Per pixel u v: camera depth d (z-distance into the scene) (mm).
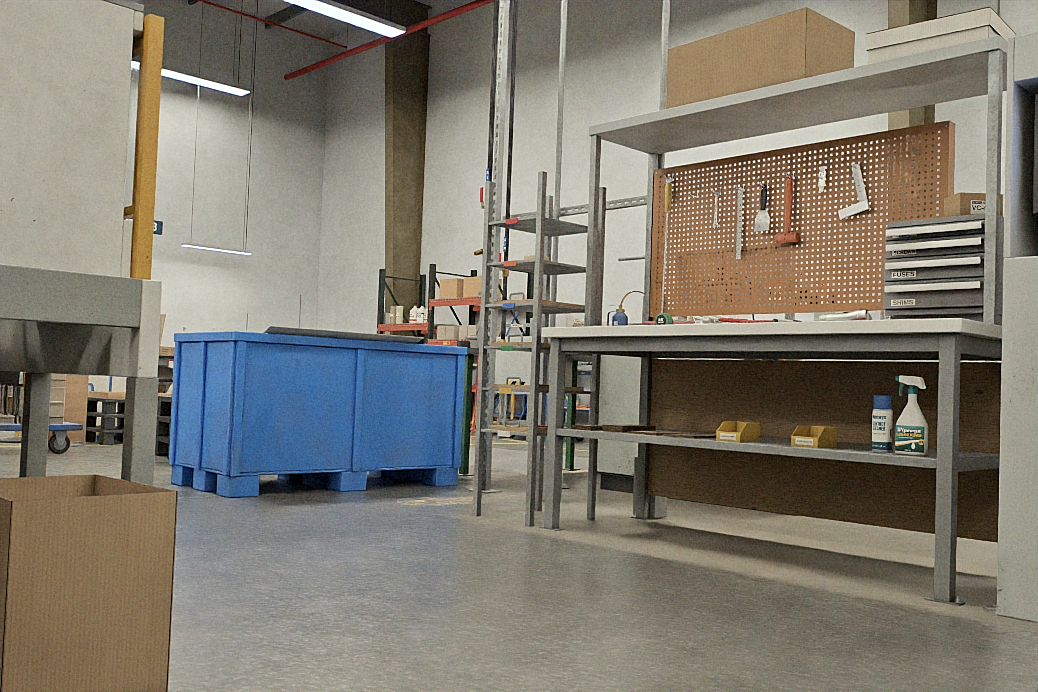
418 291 16401
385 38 15911
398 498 5192
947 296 3424
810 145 4200
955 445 3053
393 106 16026
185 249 16856
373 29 13373
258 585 2914
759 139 11778
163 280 16580
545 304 4455
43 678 1699
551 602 2835
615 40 13543
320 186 18773
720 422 4459
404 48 16316
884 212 3944
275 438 5128
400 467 5674
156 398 2339
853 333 3276
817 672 2221
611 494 5784
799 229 4217
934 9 10271
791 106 3973
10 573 1658
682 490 4592
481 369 4627
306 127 18553
